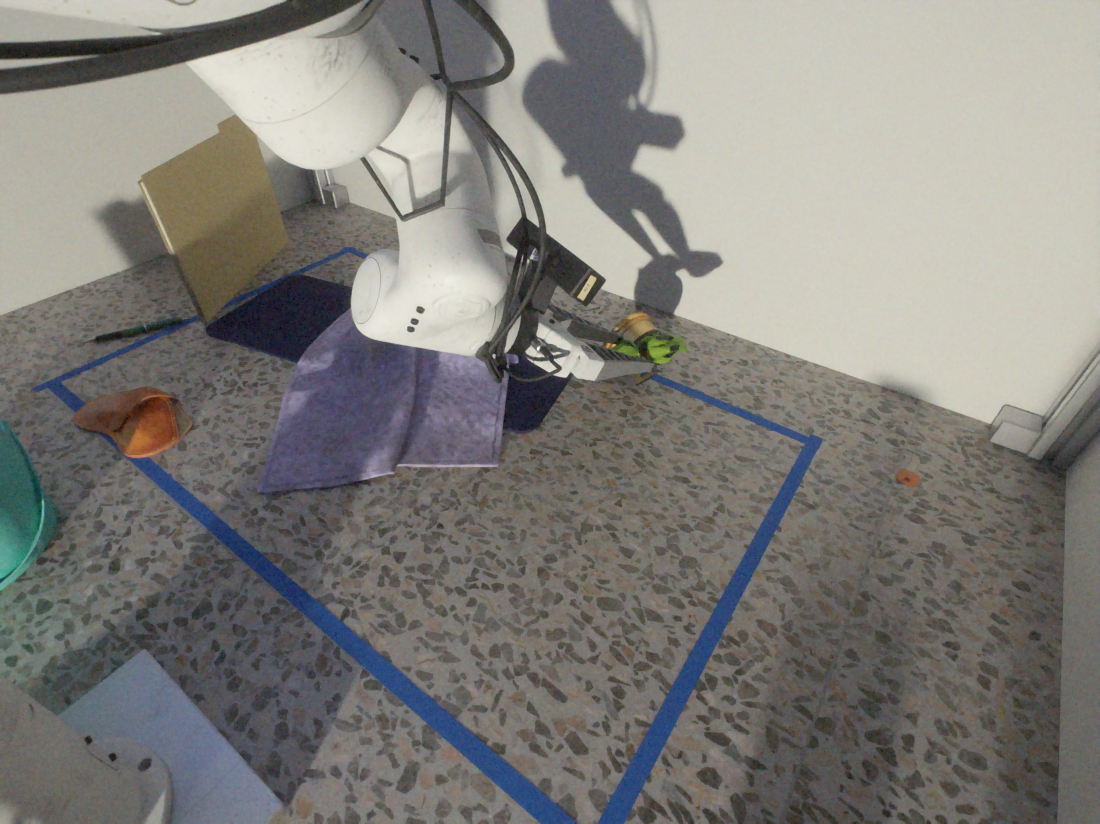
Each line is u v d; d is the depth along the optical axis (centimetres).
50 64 14.3
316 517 61.5
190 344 85.7
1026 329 65.8
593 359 55.0
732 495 64.2
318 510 62.2
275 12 16.6
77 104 89.5
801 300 79.4
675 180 80.8
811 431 72.3
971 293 67.1
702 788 42.7
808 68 64.7
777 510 62.6
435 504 63.0
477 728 45.7
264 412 74.3
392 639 51.3
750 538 59.8
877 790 42.7
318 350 83.5
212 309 91.2
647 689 48.1
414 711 46.6
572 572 56.6
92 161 93.7
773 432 72.1
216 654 50.1
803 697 47.7
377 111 27.9
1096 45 51.3
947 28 56.3
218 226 91.5
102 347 85.0
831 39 62.1
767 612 53.5
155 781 40.8
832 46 62.4
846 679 48.9
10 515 53.9
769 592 55.1
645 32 72.8
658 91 75.7
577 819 41.2
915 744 45.1
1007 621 53.0
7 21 80.0
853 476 66.5
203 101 103.5
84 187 94.1
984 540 59.8
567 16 77.5
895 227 68.0
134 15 14.9
